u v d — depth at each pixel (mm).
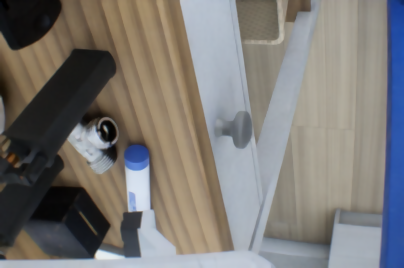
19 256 420
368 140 1353
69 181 385
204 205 352
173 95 292
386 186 593
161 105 300
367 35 1153
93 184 377
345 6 1123
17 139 228
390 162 601
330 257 1401
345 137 1370
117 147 338
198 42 352
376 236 1434
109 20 270
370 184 1459
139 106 306
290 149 1458
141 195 340
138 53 279
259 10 906
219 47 400
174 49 272
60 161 365
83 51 286
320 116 1348
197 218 365
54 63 304
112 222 406
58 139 237
